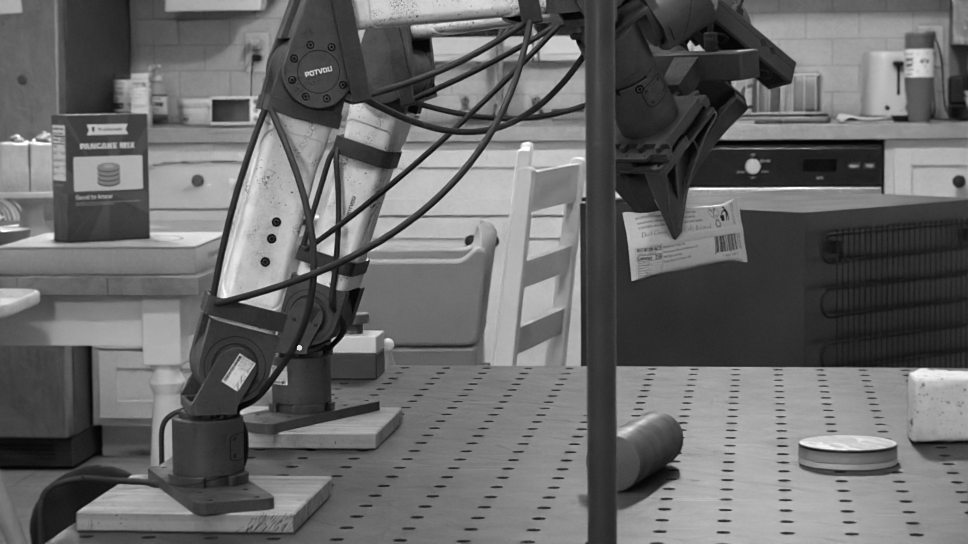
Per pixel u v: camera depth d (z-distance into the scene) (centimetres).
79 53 667.6
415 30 249.5
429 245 662.2
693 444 251.2
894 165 646.7
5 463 663.7
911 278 391.4
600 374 148.5
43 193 453.4
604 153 147.3
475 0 215.4
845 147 647.3
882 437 254.7
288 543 201.7
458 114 248.8
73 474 516.7
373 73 249.6
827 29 705.2
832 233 376.8
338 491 225.7
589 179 147.8
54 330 405.6
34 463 662.9
